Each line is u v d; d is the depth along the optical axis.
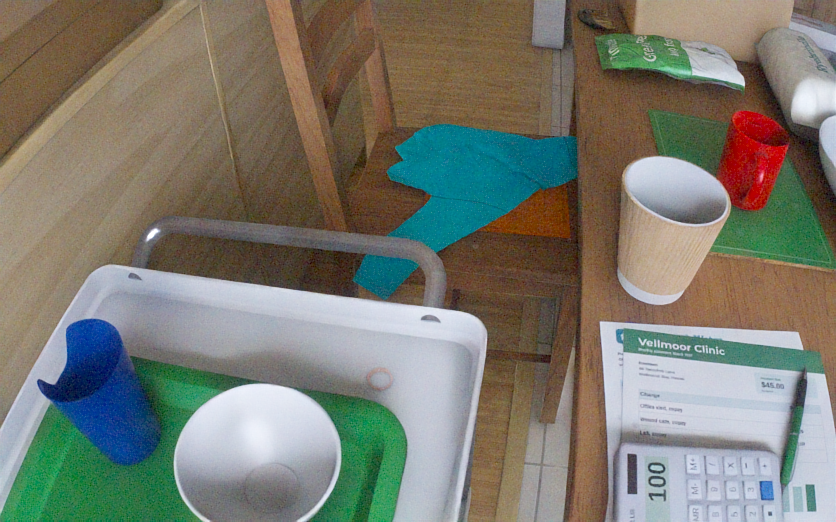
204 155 0.958
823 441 0.431
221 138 1.008
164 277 0.560
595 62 0.912
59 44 0.569
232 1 0.942
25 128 0.542
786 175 0.695
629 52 0.869
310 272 1.660
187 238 0.943
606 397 0.484
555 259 1.022
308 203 1.503
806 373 0.475
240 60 1.022
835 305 0.543
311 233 0.554
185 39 0.827
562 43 2.599
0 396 0.531
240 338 0.538
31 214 0.567
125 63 0.688
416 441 0.464
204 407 0.412
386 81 1.222
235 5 0.956
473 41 2.681
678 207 0.558
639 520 0.386
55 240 0.617
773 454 0.417
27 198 0.556
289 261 1.424
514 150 1.215
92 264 0.698
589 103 0.816
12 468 0.430
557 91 2.337
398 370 0.511
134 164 0.763
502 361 1.440
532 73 2.447
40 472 0.415
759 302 0.552
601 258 0.600
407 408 0.485
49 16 0.536
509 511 1.169
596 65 0.904
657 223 0.478
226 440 0.426
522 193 1.141
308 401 0.417
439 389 0.497
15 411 0.445
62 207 0.622
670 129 0.761
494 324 1.519
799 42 0.790
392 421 0.452
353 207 1.128
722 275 0.579
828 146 0.674
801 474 0.412
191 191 0.935
